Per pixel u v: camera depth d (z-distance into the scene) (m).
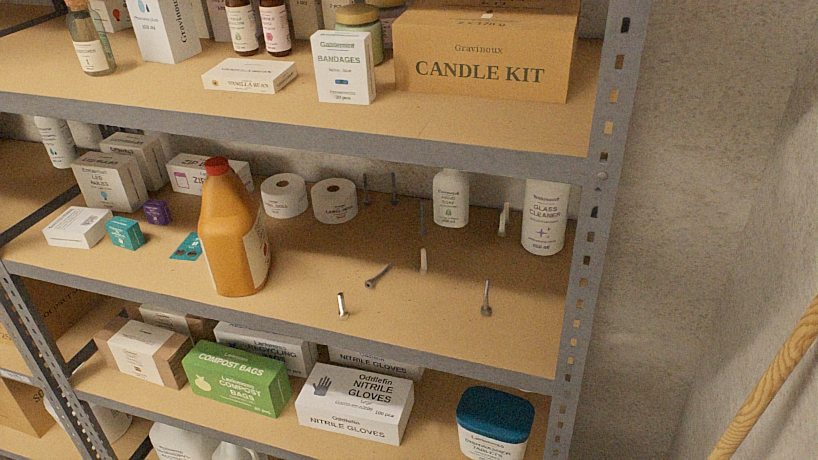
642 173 1.189
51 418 1.931
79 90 0.945
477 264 1.165
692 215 1.205
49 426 1.929
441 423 1.350
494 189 1.320
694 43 1.027
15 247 1.274
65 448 1.872
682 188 1.180
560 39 0.782
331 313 1.066
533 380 0.937
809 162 0.877
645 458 1.650
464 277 1.134
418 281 1.129
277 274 1.163
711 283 1.278
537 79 0.820
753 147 1.093
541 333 1.005
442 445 1.303
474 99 0.854
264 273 1.127
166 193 1.436
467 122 0.792
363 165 1.398
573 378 0.903
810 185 0.858
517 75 0.825
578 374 0.895
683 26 1.018
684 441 1.420
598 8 1.045
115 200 1.359
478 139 0.750
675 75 1.066
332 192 1.290
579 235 0.759
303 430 1.349
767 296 0.973
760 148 1.090
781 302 0.902
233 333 1.451
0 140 1.720
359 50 0.808
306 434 1.340
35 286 1.528
